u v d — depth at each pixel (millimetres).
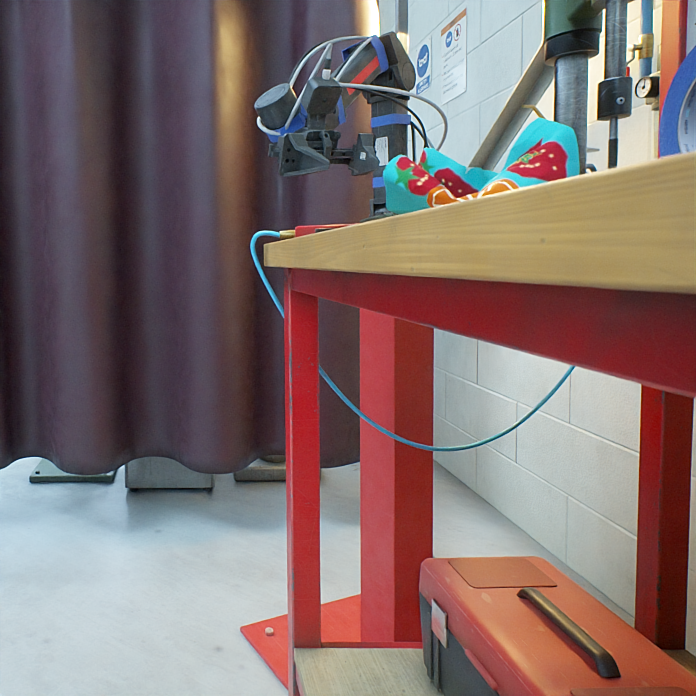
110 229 1766
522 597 818
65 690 1176
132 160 1844
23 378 1919
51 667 1245
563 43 596
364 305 565
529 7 1711
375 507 1171
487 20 1947
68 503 2096
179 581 1567
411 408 1123
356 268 471
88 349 1740
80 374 1744
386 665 945
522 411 1794
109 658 1268
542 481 1700
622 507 1386
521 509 1812
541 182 386
